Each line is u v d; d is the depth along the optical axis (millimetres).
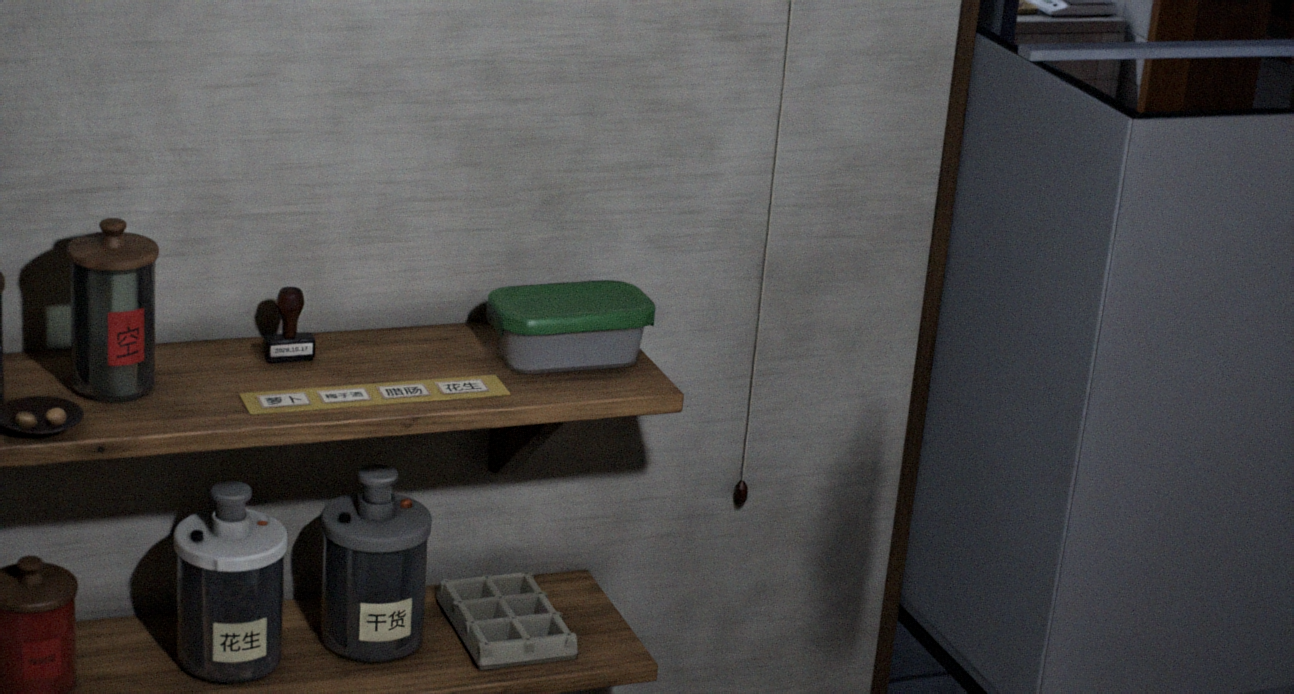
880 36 2669
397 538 2496
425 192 2545
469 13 2486
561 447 2724
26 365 2415
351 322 2572
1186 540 3508
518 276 2622
